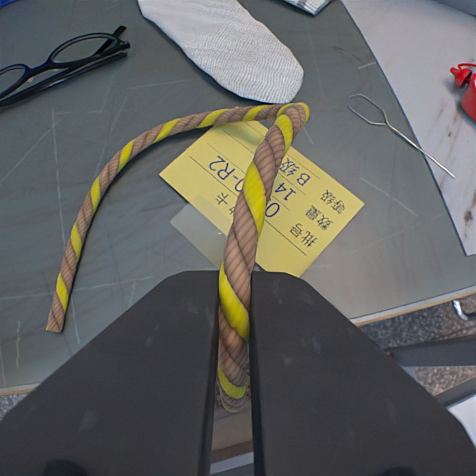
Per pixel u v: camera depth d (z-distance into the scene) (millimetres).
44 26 285
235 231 97
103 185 215
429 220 208
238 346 101
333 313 85
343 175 220
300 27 263
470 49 251
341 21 265
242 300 97
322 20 266
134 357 69
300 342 74
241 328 99
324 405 58
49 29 282
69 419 54
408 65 245
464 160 217
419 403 58
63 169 232
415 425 53
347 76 245
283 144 109
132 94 249
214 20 255
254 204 98
